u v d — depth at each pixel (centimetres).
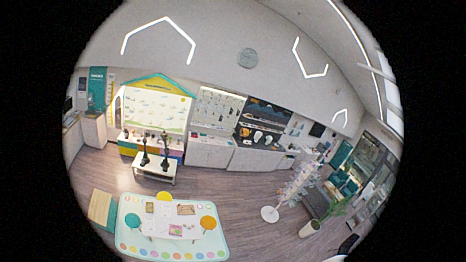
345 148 559.5
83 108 176.9
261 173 389.6
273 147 362.7
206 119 304.9
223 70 224.0
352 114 434.8
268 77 253.7
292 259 150.1
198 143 284.2
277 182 372.3
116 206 136.4
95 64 127.2
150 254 102.5
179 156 287.0
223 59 213.4
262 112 338.4
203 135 308.1
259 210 261.0
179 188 246.1
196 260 126.1
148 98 236.9
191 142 277.9
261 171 396.3
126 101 221.2
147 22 135.1
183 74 207.4
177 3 132.8
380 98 217.5
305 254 159.3
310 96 309.8
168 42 169.9
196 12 153.8
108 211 102.7
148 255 98.9
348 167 436.8
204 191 264.5
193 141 276.8
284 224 236.2
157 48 168.9
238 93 290.4
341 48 178.2
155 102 246.3
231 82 239.8
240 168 351.2
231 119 323.6
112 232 90.2
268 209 265.8
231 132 342.7
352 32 100.9
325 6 87.4
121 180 191.1
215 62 212.5
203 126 296.3
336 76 301.6
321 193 253.3
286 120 376.4
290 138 425.4
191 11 150.2
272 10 176.9
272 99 283.0
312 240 195.4
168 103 256.9
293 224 239.1
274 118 359.5
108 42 119.7
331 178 425.7
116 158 226.7
